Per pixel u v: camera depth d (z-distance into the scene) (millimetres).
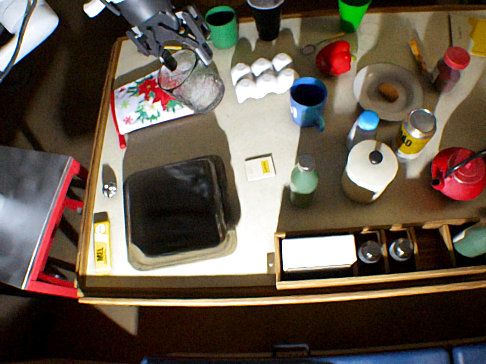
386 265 583
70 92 1926
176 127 816
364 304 1293
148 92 835
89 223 755
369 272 627
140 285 687
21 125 1893
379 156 582
